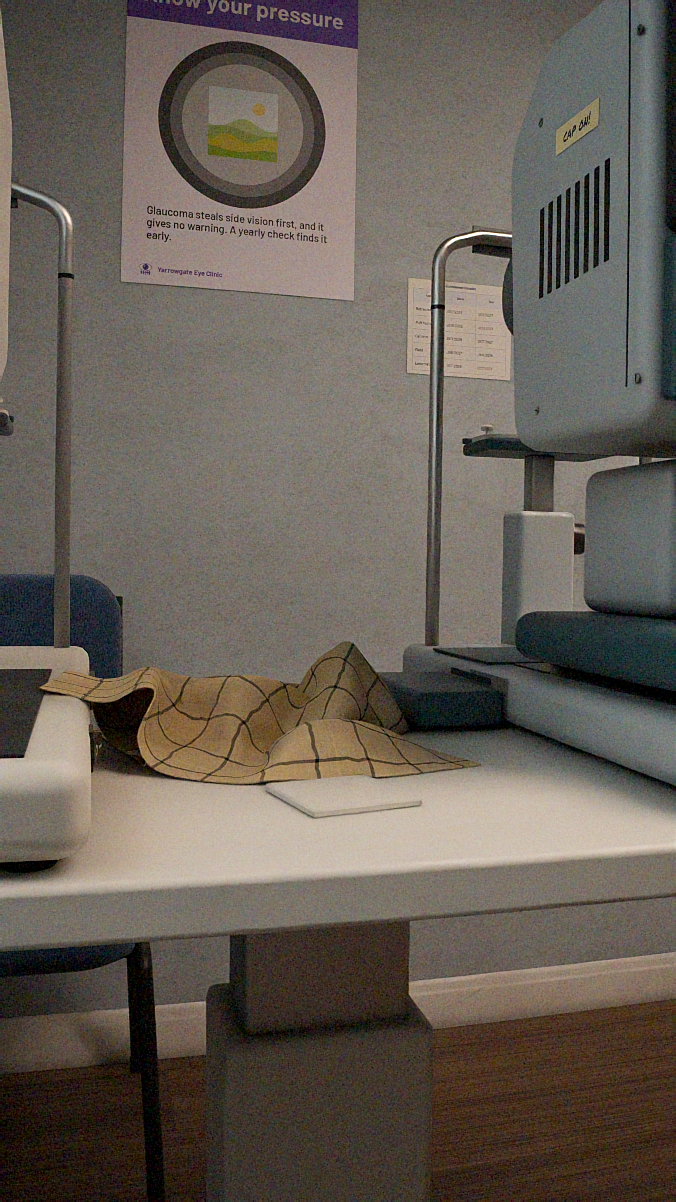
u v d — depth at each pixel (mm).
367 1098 606
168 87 1573
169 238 1584
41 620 1447
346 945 612
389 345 1689
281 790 487
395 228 1683
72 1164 1323
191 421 1607
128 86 1556
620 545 641
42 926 347
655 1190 1281
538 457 922
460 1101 1508
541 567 914
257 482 1640
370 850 400
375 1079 606
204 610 1626
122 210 1563
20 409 1537
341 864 381
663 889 412
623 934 1857
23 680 581
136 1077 1563
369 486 1690
